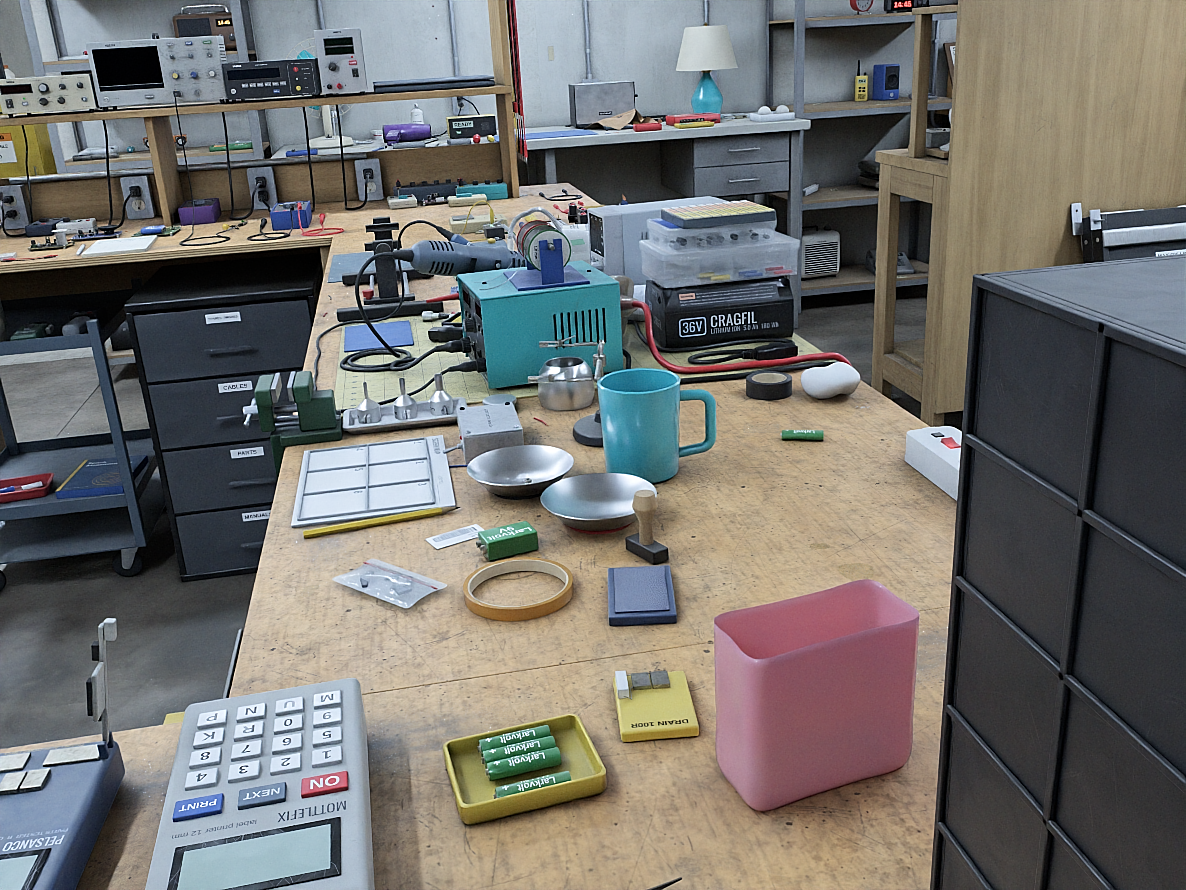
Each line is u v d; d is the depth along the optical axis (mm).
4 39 7695
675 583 849
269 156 4808
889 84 5069
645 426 1011
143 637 2553
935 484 1002
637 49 4949
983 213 3236
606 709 694
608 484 1003
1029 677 399
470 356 1450
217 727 626
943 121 5284
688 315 1449
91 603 2730
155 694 2319
